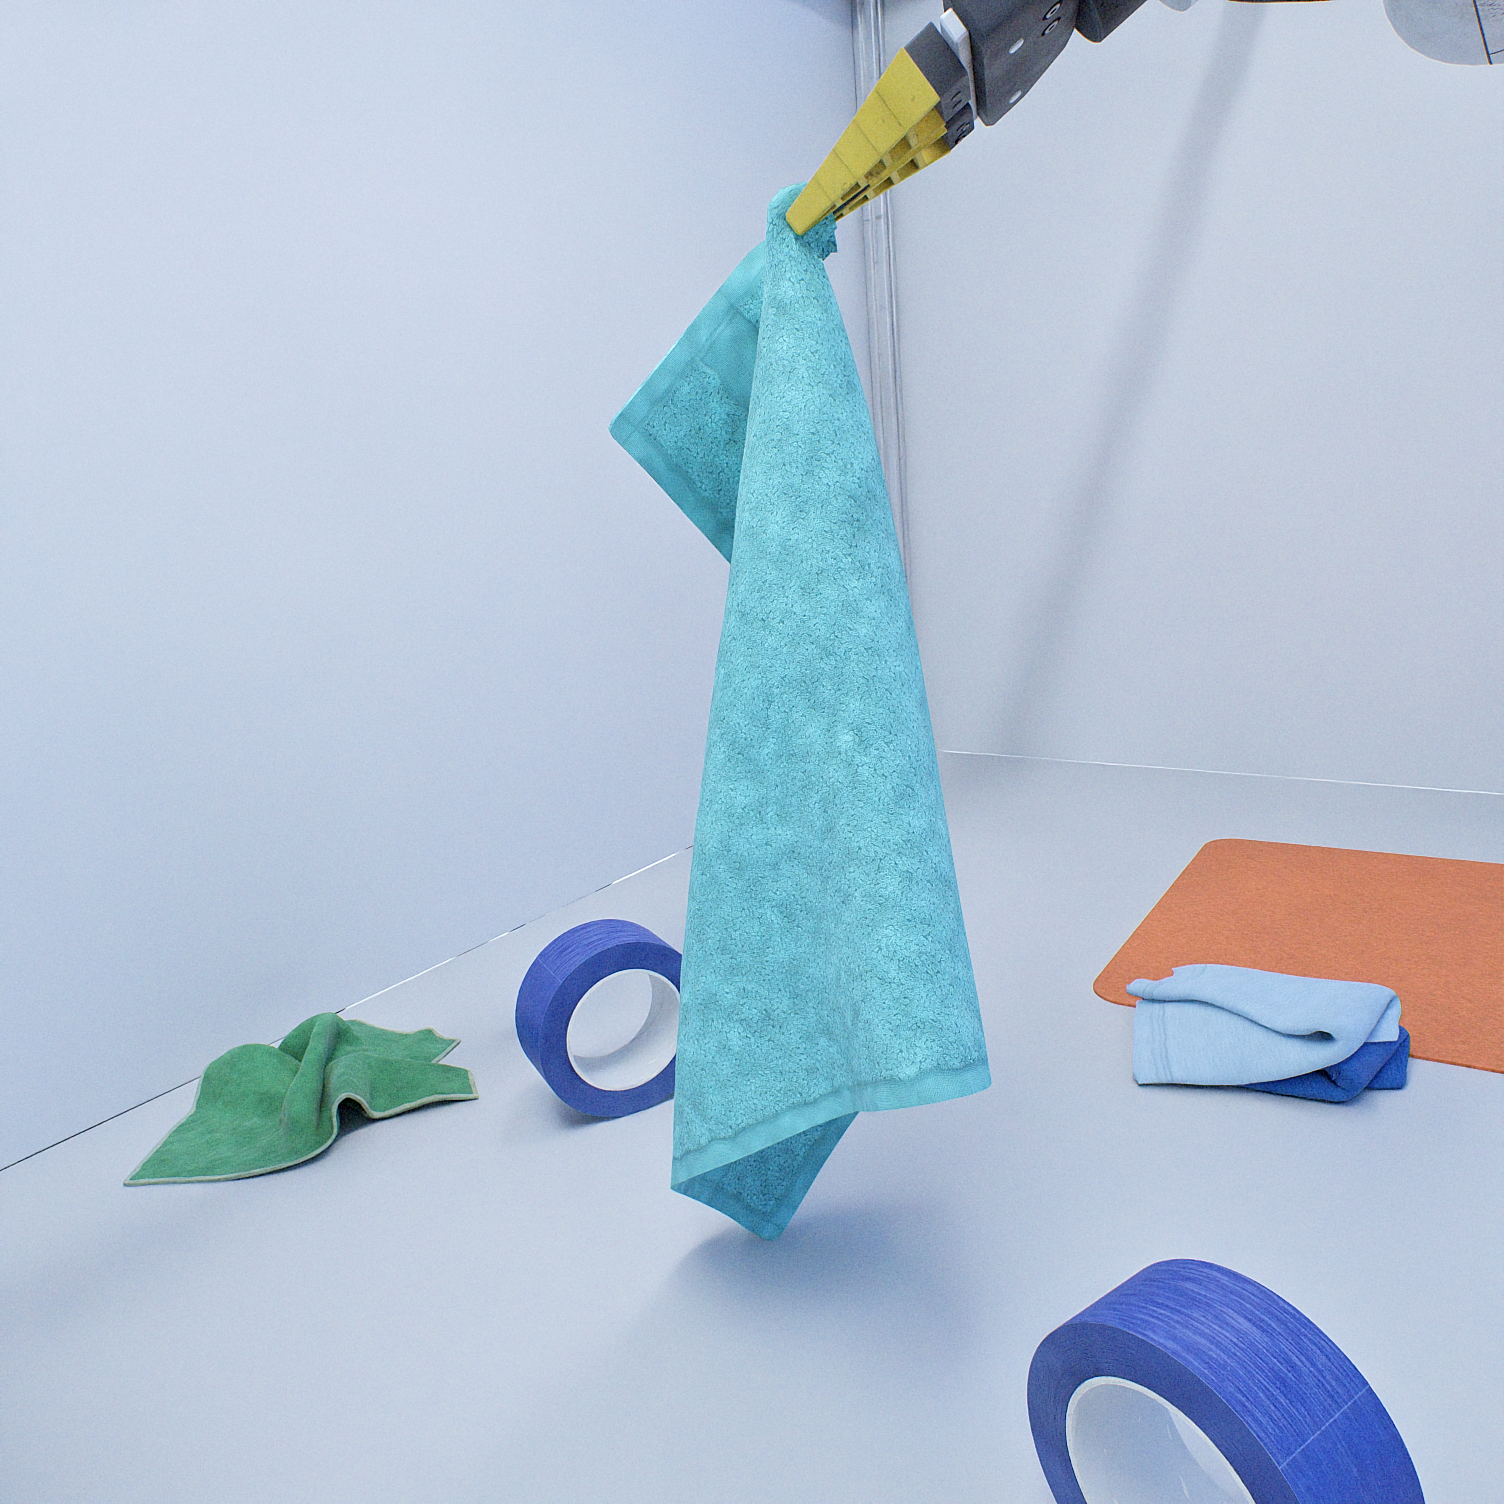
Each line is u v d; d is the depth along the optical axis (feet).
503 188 3.348
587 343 3.661
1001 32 1.264
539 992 2.394
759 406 1.576
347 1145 2.452
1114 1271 1.881
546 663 3.624
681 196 3.961
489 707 3.453
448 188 3.195
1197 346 4.318
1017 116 4.500
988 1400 1.645
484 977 3.257
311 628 2.962
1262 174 4.061
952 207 4.735
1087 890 3.518
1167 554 4.562
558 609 3.648
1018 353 4.719
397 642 3.175
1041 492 4.802
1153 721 4.755
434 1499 1.560
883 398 5.038
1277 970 2.869
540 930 3.573
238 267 2.737
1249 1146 2.182
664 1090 2.506
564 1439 1.641
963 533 5.051
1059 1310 1.806
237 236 2.730
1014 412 4.788
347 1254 2.091
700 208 4.044
